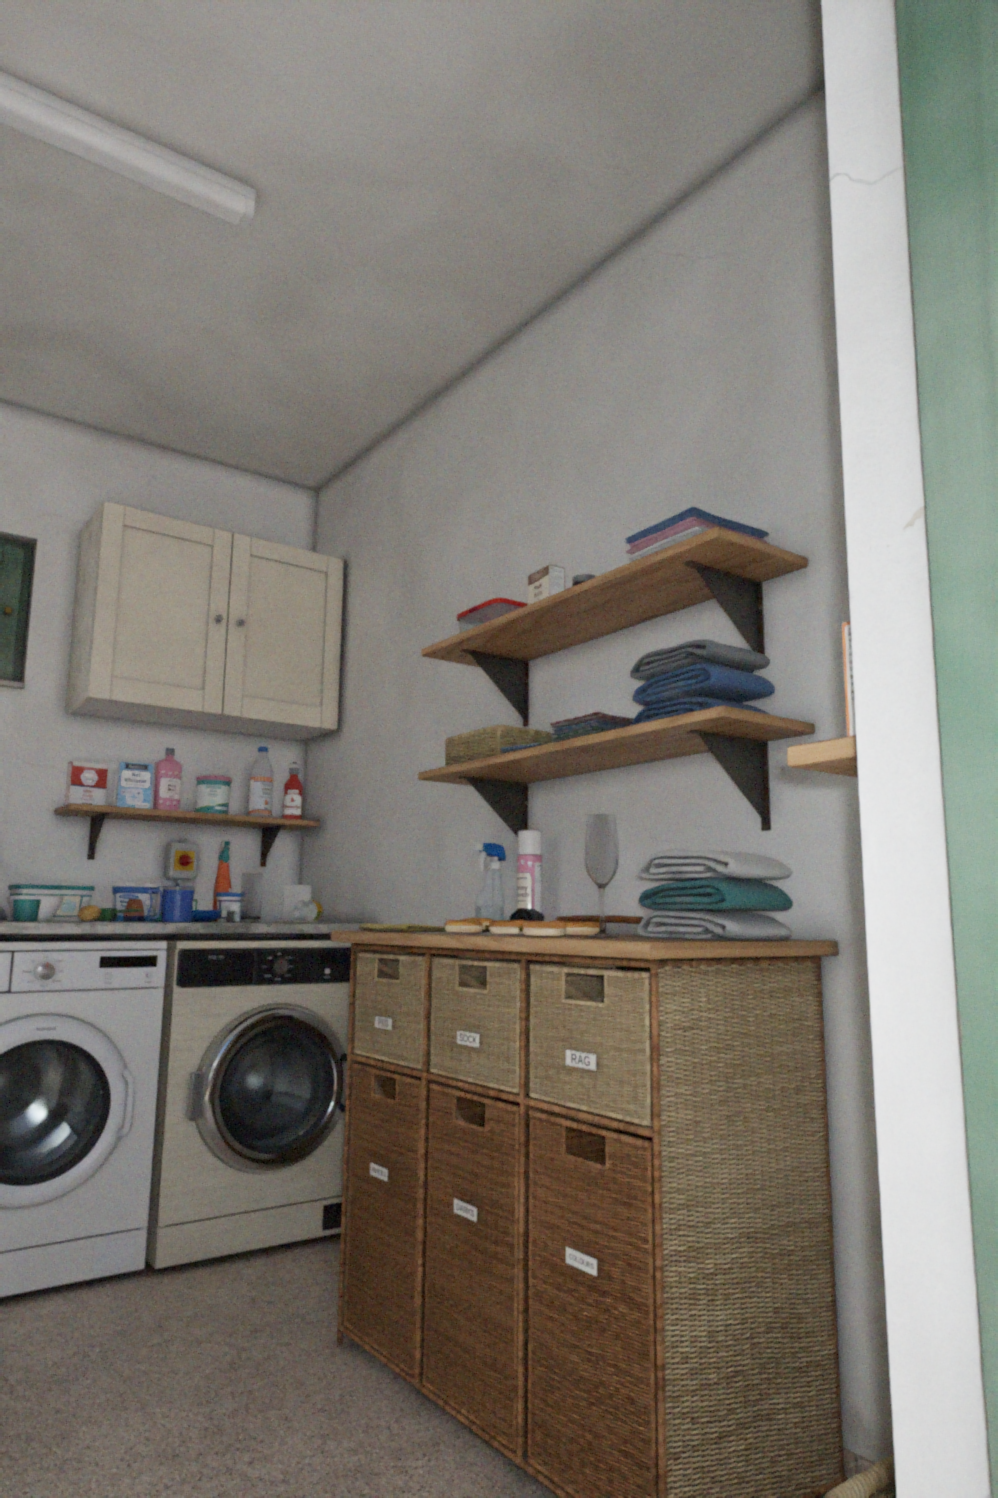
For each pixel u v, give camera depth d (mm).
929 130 688
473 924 1986
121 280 2550
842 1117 1665
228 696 3166
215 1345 2128
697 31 1822
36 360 2922
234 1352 2095
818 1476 1553
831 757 863
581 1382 1521
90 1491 1590
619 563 2287
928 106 691
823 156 1921
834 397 1837
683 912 1687
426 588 3015
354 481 3521
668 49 1860
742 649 1810
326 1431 1778
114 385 3053
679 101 1976
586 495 2416
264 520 3650
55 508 3215
